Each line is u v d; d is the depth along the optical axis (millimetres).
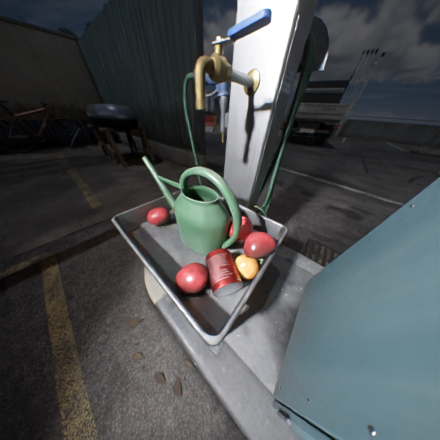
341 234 1233
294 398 286
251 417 374
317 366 279
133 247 368
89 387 486
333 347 270
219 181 295
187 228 392
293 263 793
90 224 1182
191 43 1420
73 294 731
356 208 1627
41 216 1237
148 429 426
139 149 3624
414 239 238
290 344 436
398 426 134
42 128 2917
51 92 3072
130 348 575
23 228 1105
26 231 1080
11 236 1030
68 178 1939
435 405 121
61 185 1753
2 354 536
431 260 194
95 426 424
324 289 436
